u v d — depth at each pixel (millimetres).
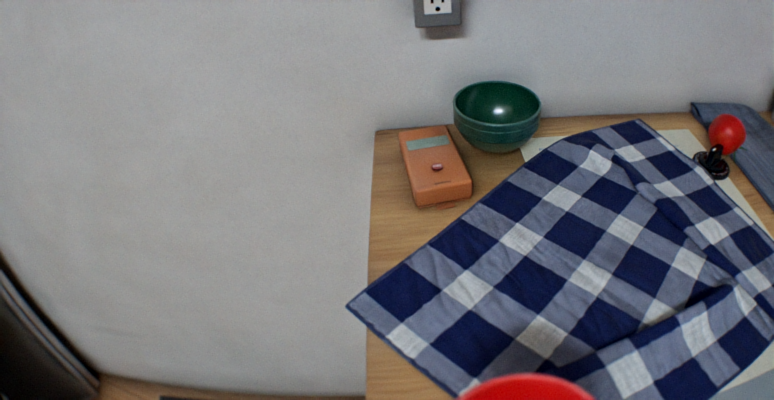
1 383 753
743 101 686
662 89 662
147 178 672
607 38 602
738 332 349
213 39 544
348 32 568
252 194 719
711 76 650
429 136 589
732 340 343
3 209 663
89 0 457
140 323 948
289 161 686
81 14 466
